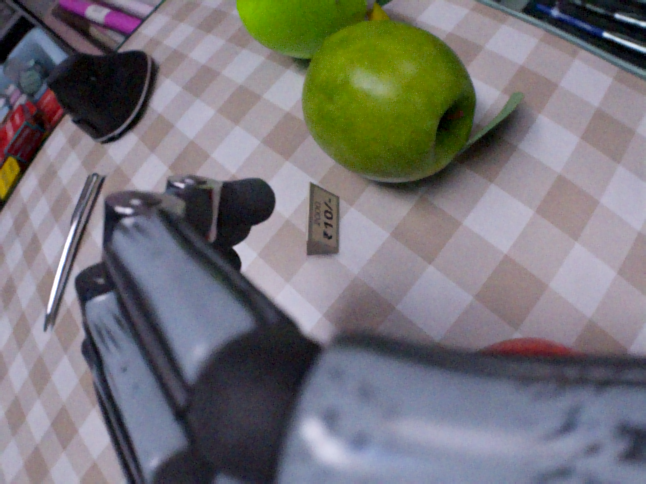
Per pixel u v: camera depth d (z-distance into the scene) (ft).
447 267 0.649
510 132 0.678
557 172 0.627
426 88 0.503
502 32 0.747
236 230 0.441
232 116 0.918
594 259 0.563
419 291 0.653
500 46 0.738
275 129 0.859
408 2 0.857
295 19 0.697
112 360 0.217
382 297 0.671
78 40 1.593
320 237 0.689
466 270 0.636
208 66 1.015
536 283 0.589
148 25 1.230
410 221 0.695
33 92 1.728
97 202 1.004
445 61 0.516
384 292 0.672
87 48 1.511
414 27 0.546
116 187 0.991
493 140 0.686
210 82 0.988
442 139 0.599
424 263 0.664
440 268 0.652
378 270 0.688
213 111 0.946
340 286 0.702
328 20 0.715
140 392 0.189
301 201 0.781
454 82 0.517
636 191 0.563
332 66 0.541
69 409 0.833
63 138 1.192
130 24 1.417
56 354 0.900
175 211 0.227
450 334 0.614
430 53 0.511
